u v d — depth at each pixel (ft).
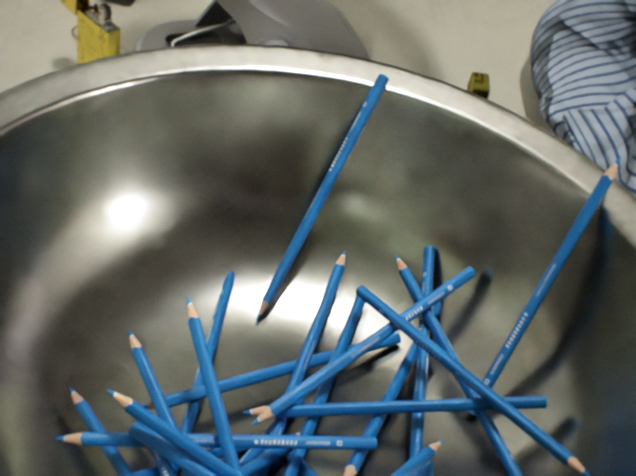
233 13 1.839
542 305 1.496
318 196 1.543
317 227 1.615
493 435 1.388
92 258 1.504
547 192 1.491
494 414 1.469
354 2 2.265
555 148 1.498
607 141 1.838
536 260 1.507
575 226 1.425
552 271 1.432
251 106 1.564
